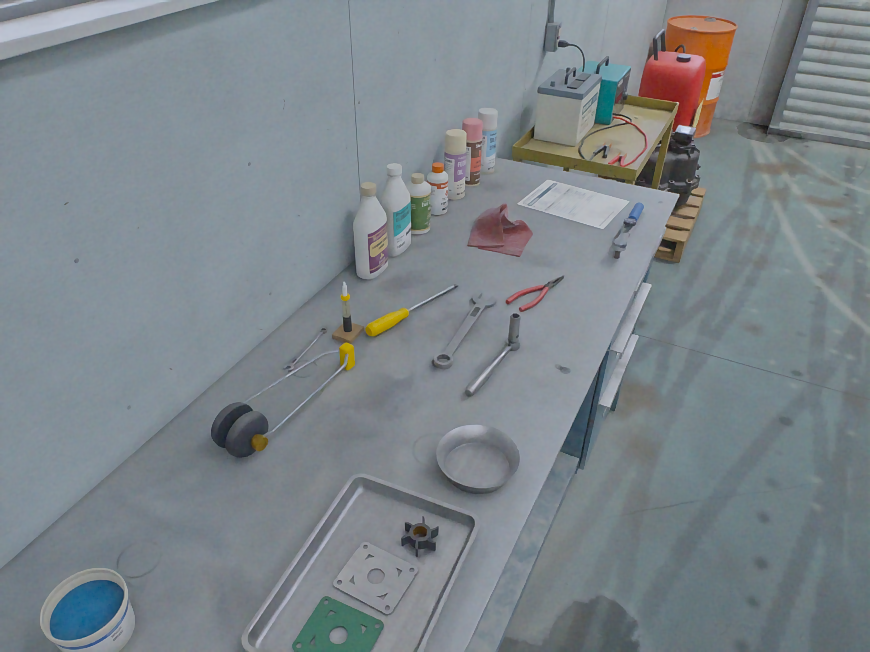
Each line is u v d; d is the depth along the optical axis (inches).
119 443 47.31
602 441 98.21
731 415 102.74
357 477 45.59
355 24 58.86
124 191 41.69
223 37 45.48
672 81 154.34
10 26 34.03
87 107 37.81
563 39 115.05
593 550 83.46
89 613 36.63
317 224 62.28
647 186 140.24
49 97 35.65
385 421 51.51
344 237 67.36
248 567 41.35
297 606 39.19
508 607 69.72
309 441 49.79
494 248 72.48
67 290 39.97
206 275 50.57
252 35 47.90
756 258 140.08
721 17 192.24
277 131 53.36
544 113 100.94
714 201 161.15
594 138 104.53
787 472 93.77
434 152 80.90
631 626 75.59
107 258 41.94
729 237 147.13
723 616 76.63
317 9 53.60
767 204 160.09
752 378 109.66
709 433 99.67
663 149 117.62
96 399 44.31
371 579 40.63
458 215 78.63
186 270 48.51
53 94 35.80
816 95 187.49
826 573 81.14
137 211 43.03
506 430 50.85
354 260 70.40
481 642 66.72
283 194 56.35
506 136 102.62
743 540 84.80
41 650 37.12
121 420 46.86
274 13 49.30
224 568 41.28
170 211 45.55
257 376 55.57
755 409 103.84
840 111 186.94
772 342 117.34
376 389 54.41
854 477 93.15
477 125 80.39
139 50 39.83
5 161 34.49
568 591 78.97
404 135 72.79
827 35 179.78
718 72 183.55
